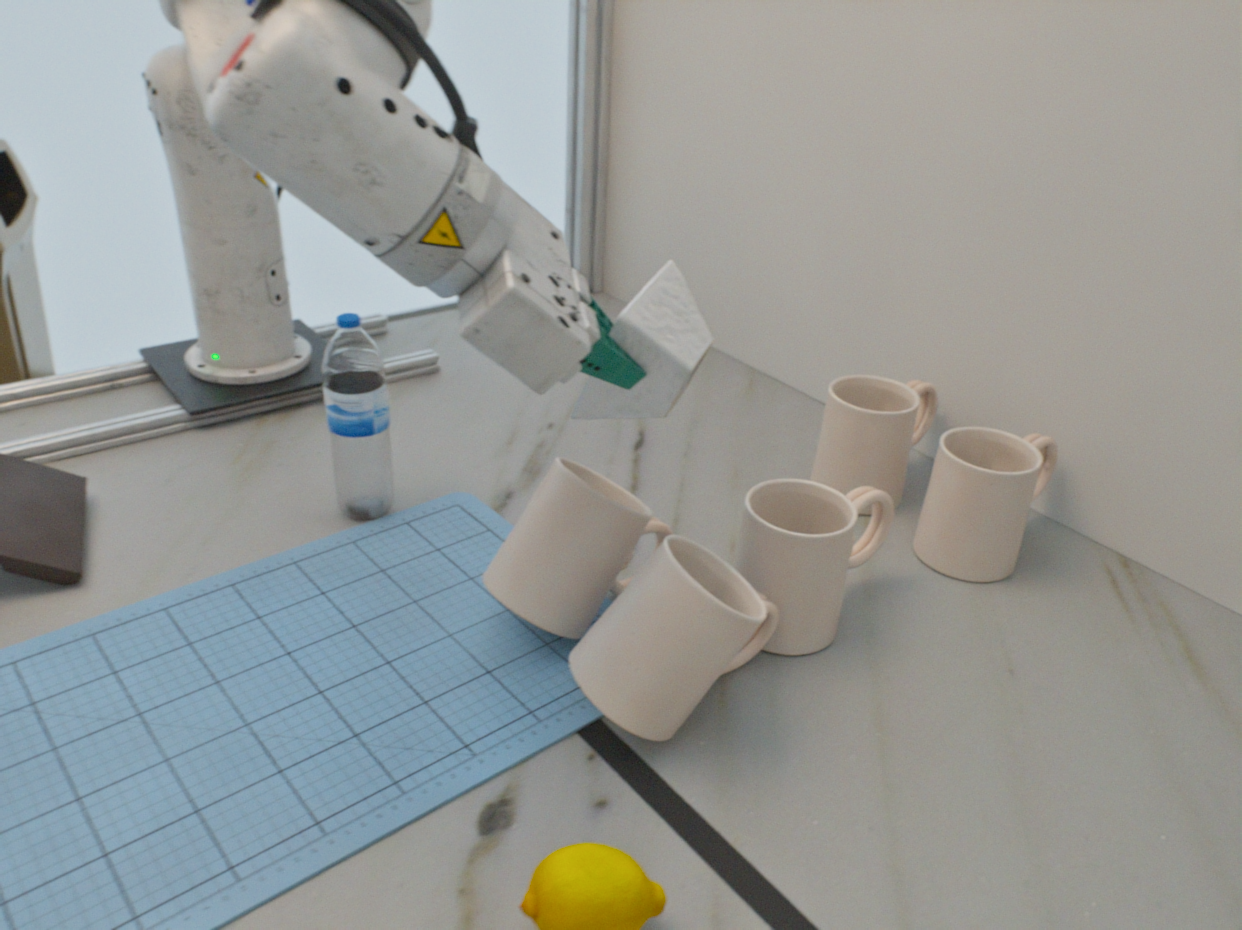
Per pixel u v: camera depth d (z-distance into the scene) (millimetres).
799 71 1022
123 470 920
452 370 1146
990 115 869
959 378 965
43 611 741
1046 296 871
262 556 814
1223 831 615
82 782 600
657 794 618
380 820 587
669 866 572
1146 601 820
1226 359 767
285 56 454
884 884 569
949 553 827
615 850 526
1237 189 731
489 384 1118
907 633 768
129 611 741
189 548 819
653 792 619
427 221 504
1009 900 564
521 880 560
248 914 533
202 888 542
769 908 551
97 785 599
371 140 480
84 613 741
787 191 1078
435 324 1264
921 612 792
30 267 2350
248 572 789
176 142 923
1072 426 884
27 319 2289
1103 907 563
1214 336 770
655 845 585
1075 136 815
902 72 927
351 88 472
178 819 580
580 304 580
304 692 676
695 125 1164
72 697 661
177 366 1057
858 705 696
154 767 613
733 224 1157
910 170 948
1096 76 789
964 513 808
